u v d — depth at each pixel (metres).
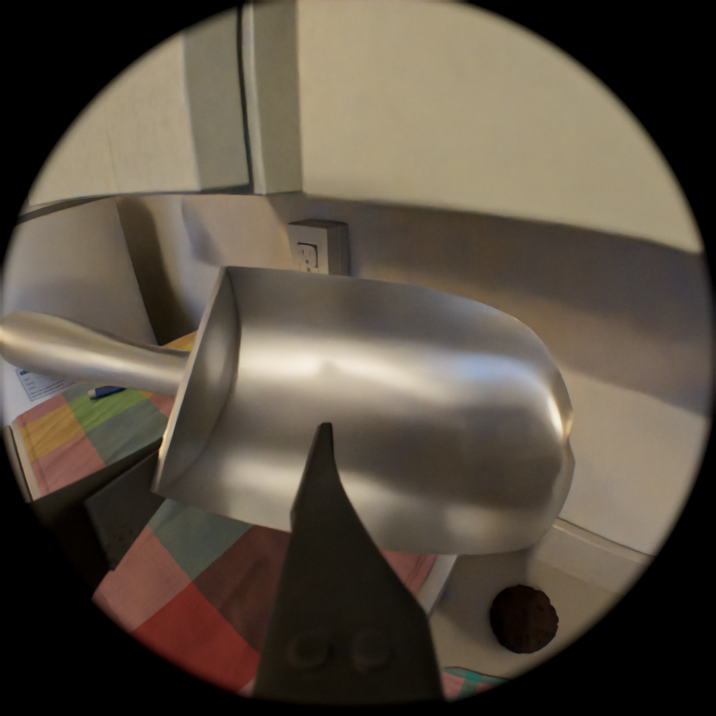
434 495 0.100
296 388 0.119
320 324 0.115
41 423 0.303
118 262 0.596
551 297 0.307
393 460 0.107
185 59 0.056
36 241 0.414
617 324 0.279
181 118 0.063
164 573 0.189
